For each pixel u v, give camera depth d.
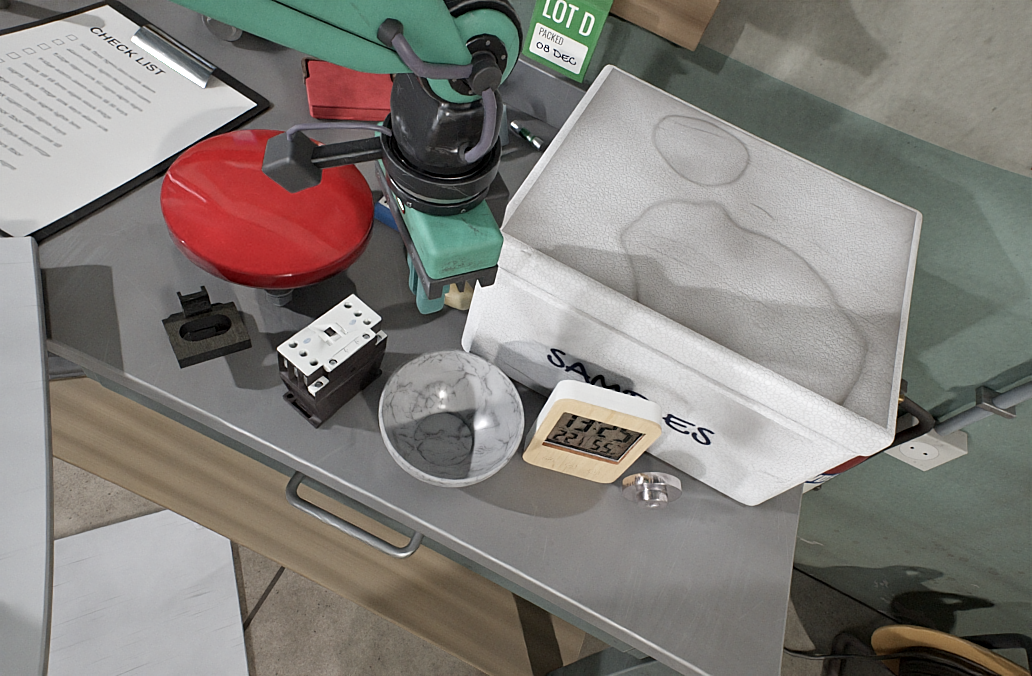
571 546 0.606
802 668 1.503
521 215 0.553
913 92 0.757
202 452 1.159
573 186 0.588
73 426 1.137
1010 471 1.125
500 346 0.647
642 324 0.532
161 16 0.853
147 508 1.364
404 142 0.352
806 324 0.561
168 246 0.678
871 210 0.665
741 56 0.793
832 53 0.756
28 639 0.460
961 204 0.828
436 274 0.388
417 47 0.278
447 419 0.641
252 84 0.830
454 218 0.386
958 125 0.767
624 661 0.784
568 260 0.538
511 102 0.925
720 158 0.658
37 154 0.696
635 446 0.575
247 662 1.253
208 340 0.587
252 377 0.623
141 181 0.709
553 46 0.809
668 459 0.667
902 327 0.585
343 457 0.601
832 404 0.520
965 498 1.212
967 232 0.851
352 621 1.336
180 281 0.660
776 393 0.525
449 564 1.152
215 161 0.647
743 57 0.793
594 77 0.882
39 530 0.492
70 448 1.118
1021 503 1.171
